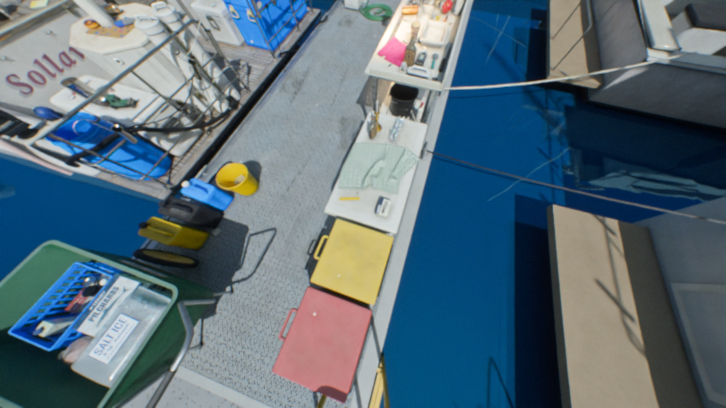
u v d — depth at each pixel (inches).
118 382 36.64
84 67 81.95
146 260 54.62
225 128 93.62
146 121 68.66
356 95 102.10
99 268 53.99
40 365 42.43
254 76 107.22
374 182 53.82
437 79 56.25
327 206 52.36
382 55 59.92
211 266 68.46
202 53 79.67
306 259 72.87
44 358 43.94
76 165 64.94
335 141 90.20
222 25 108.33
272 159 86.07
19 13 70.32
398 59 59.45
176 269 68.06
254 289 65.65
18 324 44.82
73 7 76.32
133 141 65.09
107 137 63.01
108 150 65.62
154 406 29.08
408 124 63.88
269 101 99.99
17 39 68.82
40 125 51.70
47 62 74.56
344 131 92.57
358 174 55.99
